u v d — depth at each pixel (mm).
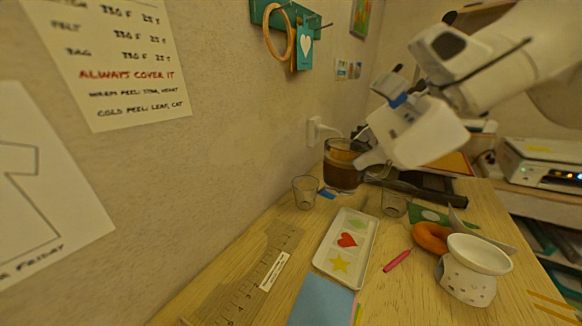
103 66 259
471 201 693
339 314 382
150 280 374
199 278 455
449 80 243
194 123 377
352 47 1072
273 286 433
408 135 210
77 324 301
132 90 287
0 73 207
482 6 1088
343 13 869
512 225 594
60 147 244
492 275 366
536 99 257
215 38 379
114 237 310
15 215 231
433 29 224
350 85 1198
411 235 556
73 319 296
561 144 1151
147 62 295
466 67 224
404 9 1397
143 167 320
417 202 689
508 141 1228
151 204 343
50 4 221
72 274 282
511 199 1081
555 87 228
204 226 452
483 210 652
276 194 706
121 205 307
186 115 359
